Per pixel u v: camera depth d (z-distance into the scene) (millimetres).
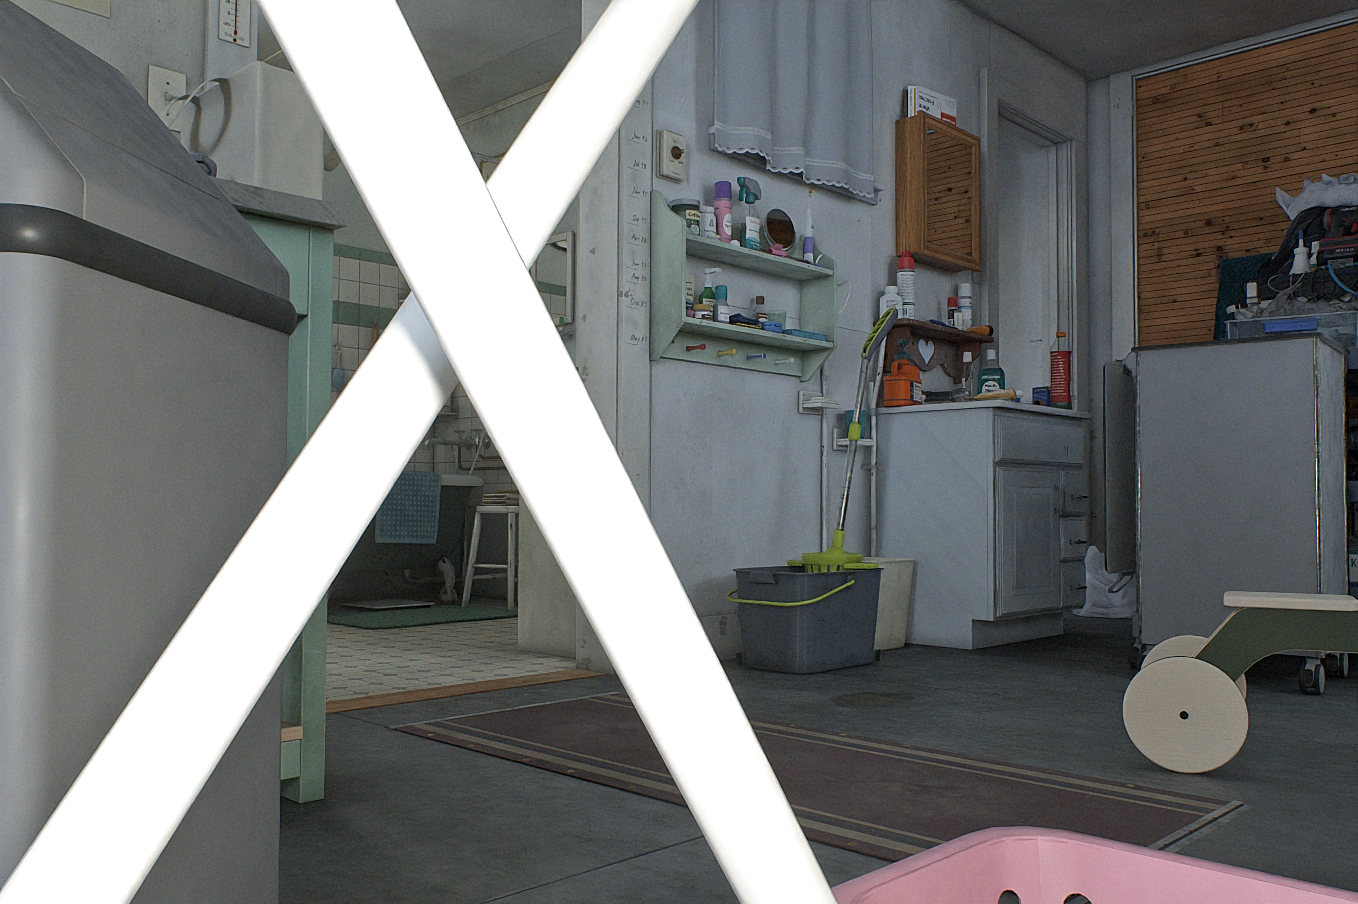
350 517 254
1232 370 2857
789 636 2993
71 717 710
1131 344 4925
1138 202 4944
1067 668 3132
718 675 253
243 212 1637
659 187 3123
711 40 3292
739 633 3298
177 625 829
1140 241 4932
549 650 3348
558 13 4432
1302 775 1887
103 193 742
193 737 228
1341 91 4400
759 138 3261
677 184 3175
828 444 3655
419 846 1468
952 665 3179
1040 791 1754
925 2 4142
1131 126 4957
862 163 3693
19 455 679
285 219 1676
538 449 222
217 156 1760
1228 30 4555
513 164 298
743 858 265
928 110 4045
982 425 3529
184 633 236
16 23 857
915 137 3919
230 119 1748
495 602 5144
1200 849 1474
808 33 3553
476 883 1326
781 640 3009
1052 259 5008
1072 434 3863
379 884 1320
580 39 4679
